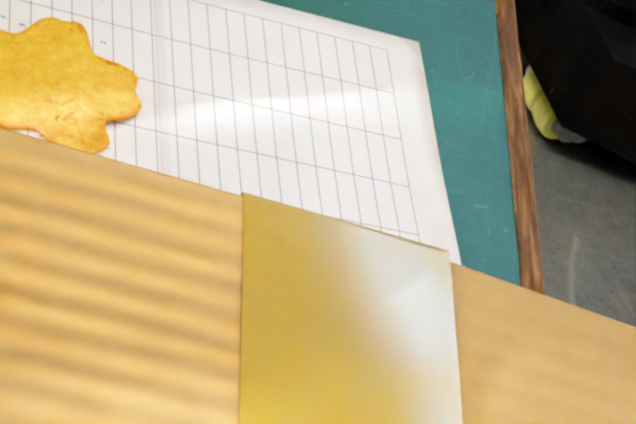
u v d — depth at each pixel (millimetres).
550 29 1790
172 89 569
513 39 666
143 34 579
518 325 368
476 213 596
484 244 588
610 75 1723
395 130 604
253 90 585
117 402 310
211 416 317
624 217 1839
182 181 350
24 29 556
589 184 1848
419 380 344
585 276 1755
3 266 318
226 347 328
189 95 571
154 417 311
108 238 332
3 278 316
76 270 324
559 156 1856
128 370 315
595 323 380
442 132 615
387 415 335
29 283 318
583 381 367
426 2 657
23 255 321
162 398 315
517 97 645
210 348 327
